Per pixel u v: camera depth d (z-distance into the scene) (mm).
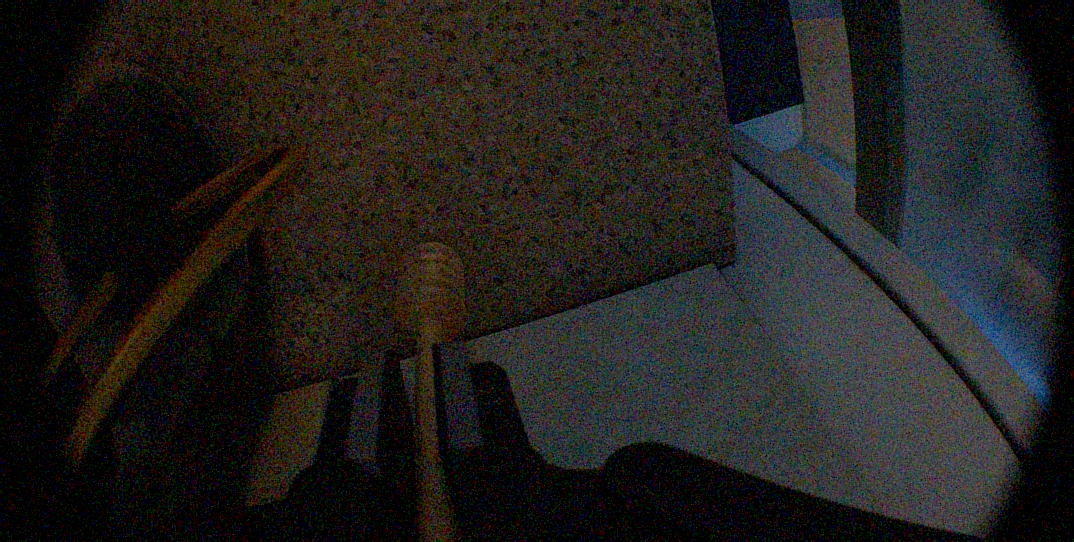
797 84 743
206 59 100
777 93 748
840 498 83
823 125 1154
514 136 132
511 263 154
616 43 122
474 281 155
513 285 158
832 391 115
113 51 86
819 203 183
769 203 196
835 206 179
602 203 148
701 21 121
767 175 212
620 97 131
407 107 122
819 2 953
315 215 133
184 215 73
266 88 110
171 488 126
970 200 200
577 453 116
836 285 147
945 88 157
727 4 652
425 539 72
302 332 154
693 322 143
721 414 114
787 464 96
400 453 76
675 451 60
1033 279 233
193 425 155
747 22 671
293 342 156
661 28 121
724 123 140
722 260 168
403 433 85
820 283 150
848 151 1212
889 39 151
